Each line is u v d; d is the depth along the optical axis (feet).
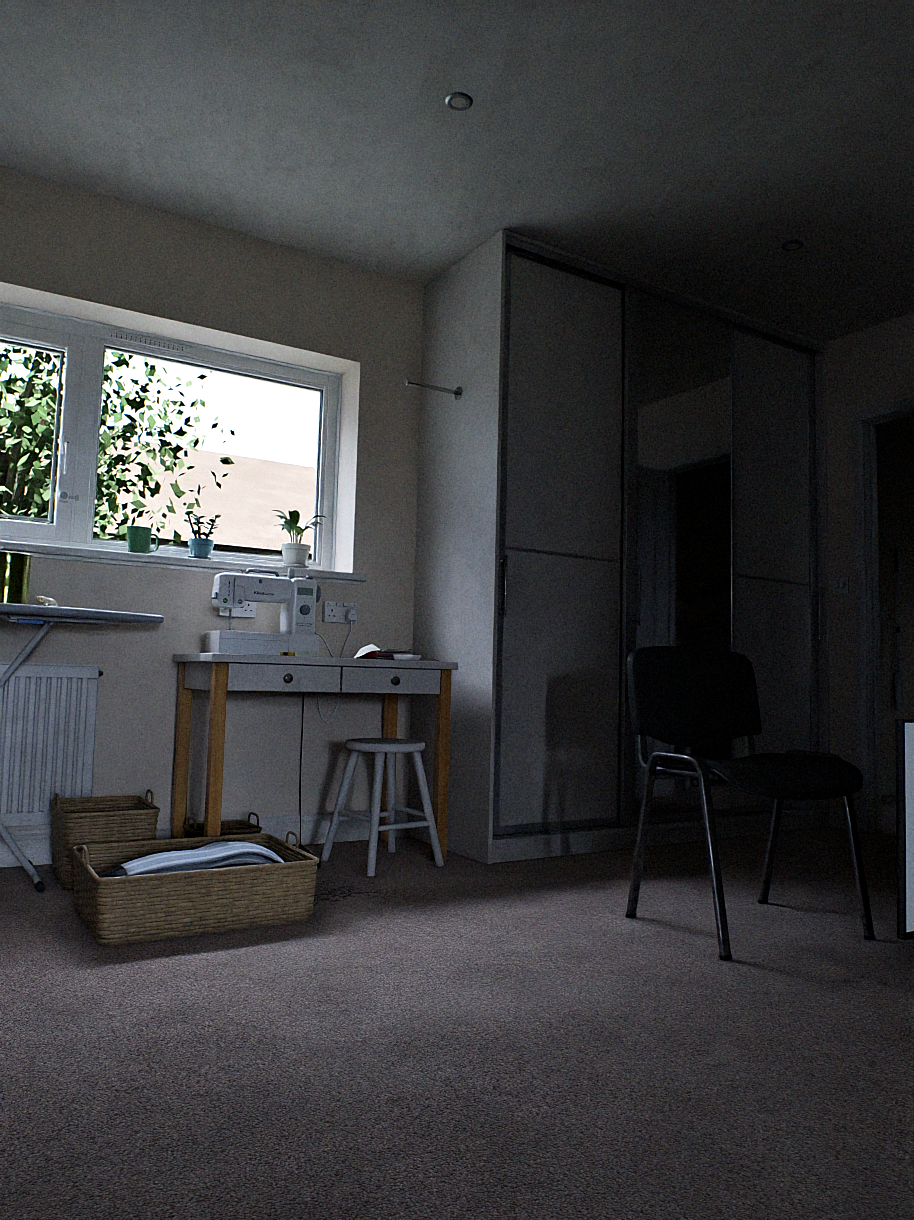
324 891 9.122
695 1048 5.403
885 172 9.854
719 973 6.832
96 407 11.301
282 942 7.344
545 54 8.153
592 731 11.905
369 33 7.939
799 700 14.226
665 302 12.960
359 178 10.322
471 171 10.119
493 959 7.054
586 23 7.741
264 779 11.429
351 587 12.246
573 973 6.761
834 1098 4.763
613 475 12.378
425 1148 4.169
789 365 14.605
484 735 10.942
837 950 7.485
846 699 14.096
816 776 7.730
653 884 9.825
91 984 6.210
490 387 11.367
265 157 9.934
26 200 10.304
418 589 12.652
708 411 13.306
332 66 8.393
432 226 11.398
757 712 9.211
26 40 8.091
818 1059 5.269
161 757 10.761
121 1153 4.033
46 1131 4.199
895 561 18.927
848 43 7.862
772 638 13.962
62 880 8.894
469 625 11.414
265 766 11.446
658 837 12.238
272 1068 4.979
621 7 7.538
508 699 11.210
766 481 14.112
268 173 10.257
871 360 14.104
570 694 11.743
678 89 8.584
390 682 10.578
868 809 13.632
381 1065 5.062
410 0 7.528
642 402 12.587
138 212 10.992
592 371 12.288
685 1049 5.386
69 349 11.160
